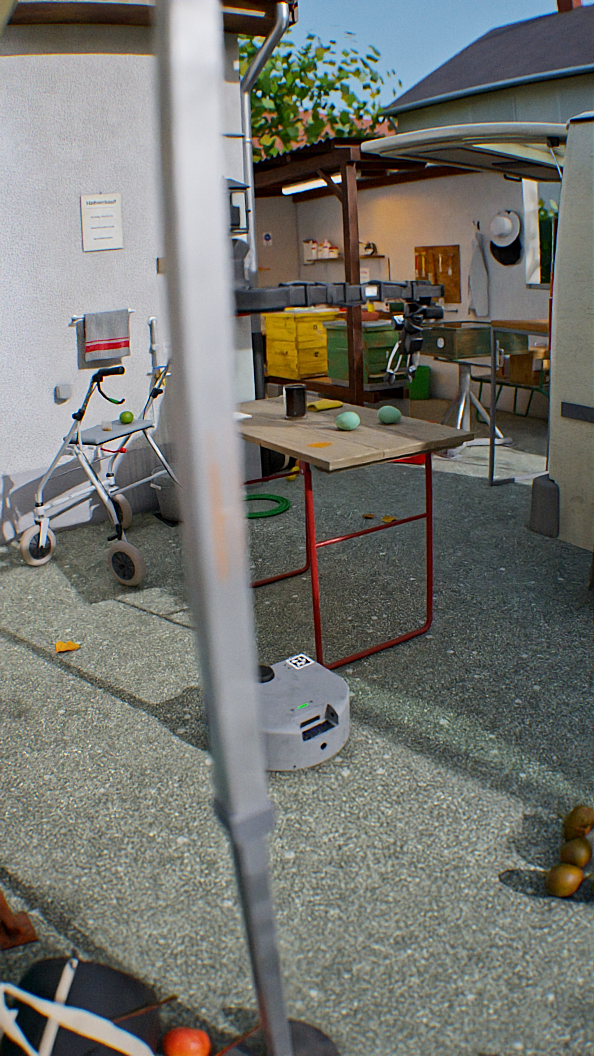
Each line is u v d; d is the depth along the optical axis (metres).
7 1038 0.774
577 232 2.003
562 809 1.526
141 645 2.437
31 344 3.281
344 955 1.180
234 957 1.183
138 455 3.759
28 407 3.363
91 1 2.585
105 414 3.603
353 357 4.945
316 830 1.543
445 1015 1.014
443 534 3.341
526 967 1.096
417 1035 0.978
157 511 3.866
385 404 5.292
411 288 1.741
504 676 2.131
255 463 4.174
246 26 3.197
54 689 2.159
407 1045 0.958
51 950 1.171
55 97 2.931
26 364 3.296
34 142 2.960
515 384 5.282
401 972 1.127
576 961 1.085
